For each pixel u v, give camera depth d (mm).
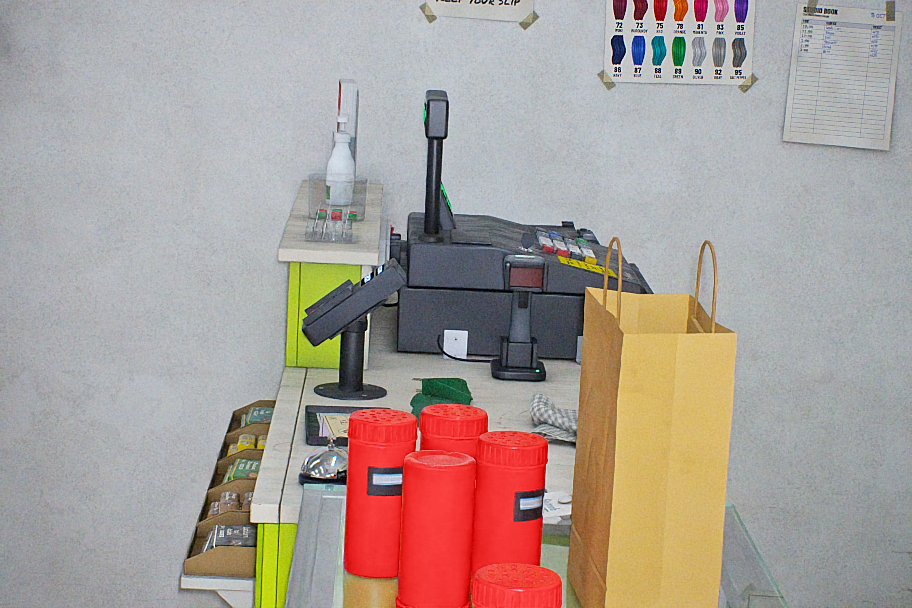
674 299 2505
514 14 4536
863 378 4691
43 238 4597
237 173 4583
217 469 4188
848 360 4683
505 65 4557
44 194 4581
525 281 3656
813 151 4603
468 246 3867
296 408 3434
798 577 4765
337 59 4546
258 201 4594
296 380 3631
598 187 4606
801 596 4772
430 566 2308
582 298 3878
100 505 4700
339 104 4403
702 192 4613
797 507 4737
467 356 3892
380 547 2490
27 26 4520
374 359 3827
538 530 2426
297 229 3895
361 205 4237
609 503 2300
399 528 2495
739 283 4649
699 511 2300
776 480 4726
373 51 4545
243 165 4580
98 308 4626
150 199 4588
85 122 4557
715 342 2270
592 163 4597
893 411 4705
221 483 4120
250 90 4553
